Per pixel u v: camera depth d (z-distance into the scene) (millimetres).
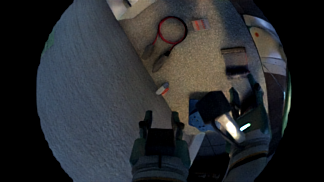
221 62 302
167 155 127
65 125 200
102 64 317
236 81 304
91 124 256
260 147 89
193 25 277
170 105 460
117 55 361
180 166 120
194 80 368
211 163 1991
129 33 389
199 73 349
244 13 735
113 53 351
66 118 208
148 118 237
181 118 467
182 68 367
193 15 272
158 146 125
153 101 426
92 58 295
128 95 360
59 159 136
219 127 369
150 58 402
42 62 151
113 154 272
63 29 213
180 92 412
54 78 197
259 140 98
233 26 236
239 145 105
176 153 141
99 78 302
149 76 441
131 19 357
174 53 355
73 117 224
